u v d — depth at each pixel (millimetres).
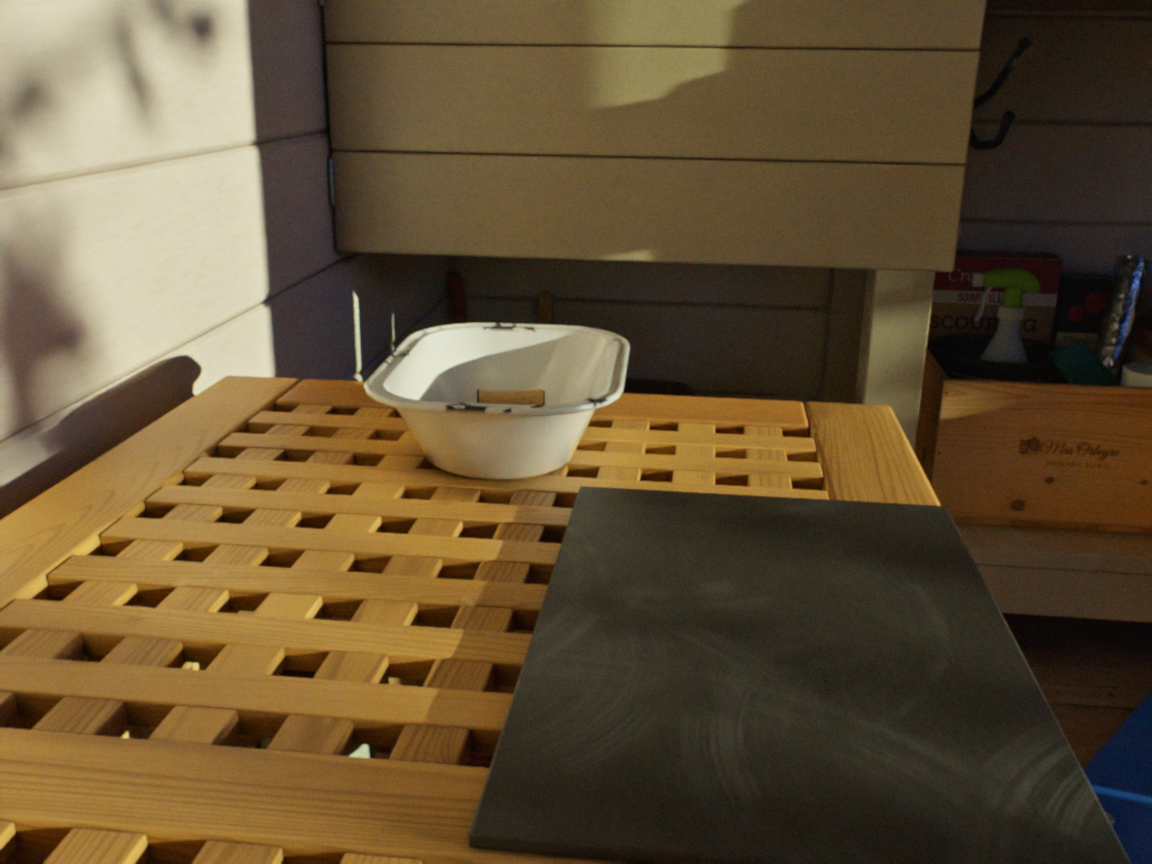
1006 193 1630
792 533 565
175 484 649
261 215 1011
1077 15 1549
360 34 1134
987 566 1340
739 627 470
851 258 1146
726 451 714
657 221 1158
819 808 356
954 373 1476
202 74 884
